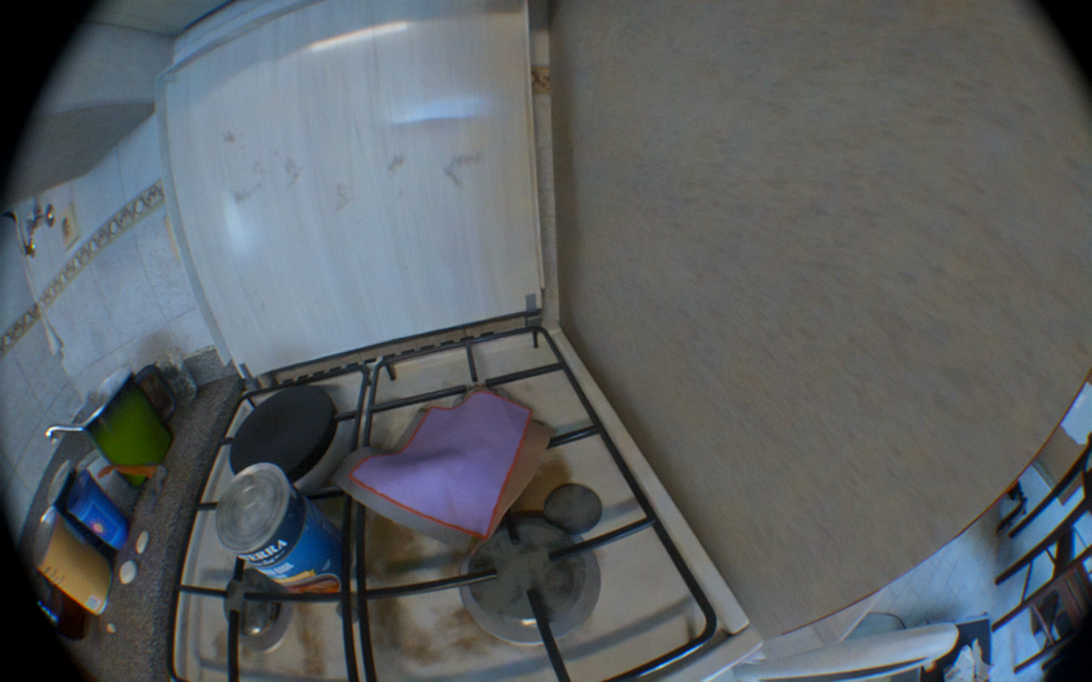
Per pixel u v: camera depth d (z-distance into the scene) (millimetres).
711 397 245
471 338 504
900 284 92
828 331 136
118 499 144
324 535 210
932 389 83
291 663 136
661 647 188
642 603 222
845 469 132
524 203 444
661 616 211
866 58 64
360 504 256
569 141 385
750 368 198
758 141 143
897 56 51
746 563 220
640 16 179
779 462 182
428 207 401
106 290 199
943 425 77
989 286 51
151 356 315
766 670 293
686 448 293
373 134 323
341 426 363
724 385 227
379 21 239
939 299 75
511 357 508
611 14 209
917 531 84
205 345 378
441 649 185
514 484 282
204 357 369
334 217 357
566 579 225
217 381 396
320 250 369
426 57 292
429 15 259
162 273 276
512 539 240
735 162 165
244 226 301
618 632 203
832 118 96
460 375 474
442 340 570
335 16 209
